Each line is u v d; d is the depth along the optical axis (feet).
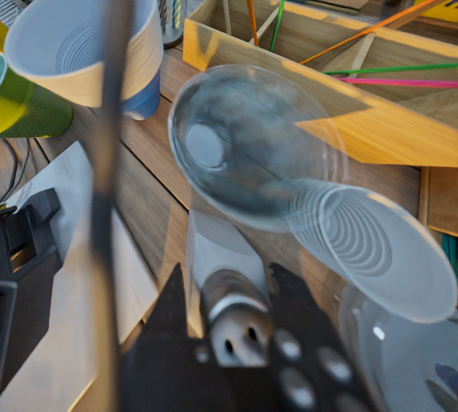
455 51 0.354
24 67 0.244
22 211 0.499
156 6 0.254
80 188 0.565
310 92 0.425
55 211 0.529
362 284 0.231
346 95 0.365
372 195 0.266
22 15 0.305
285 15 0.537
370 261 0.275
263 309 0.204
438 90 0.416
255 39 0.436
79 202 0.543
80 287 0.438
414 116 0.305
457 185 0.382
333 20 0.460
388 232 0.271
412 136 0.332
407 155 0.369
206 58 0.647
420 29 3.117
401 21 2.884
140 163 0.602
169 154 0.597
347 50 0.457
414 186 0.440
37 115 0.541
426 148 0.331
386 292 0.230
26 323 0.302
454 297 0.203
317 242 0.264
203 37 0.564
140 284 0.420
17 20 0.296
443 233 0.379
